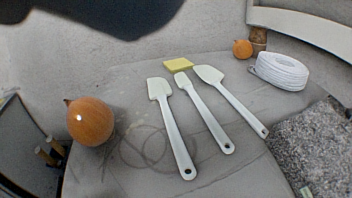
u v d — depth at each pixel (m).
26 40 0.255
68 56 0.413
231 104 0.230
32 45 0.289
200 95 0.259
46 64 0.374
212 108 0.224
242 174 0.115
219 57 0.450
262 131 0.168
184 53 0.586
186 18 0.502
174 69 0.346
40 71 0.370
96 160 0.126
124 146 0.155
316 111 0.131
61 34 0.352
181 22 0.506
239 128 0.179
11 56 0.216
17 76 0.286
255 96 0.246
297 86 0.234
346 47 0.139
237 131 0.175
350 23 0.112
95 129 0.121
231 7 0.521
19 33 0.208
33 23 0.244
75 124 0.108
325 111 0.125
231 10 0.529
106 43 0.456
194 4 0.477
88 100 0.133
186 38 0.551
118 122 0.195
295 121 0.126
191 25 0.525
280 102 0.221
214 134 0.166
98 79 0.521
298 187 0.067
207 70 0.328
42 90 0.416
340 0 0.114
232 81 0.302
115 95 0.264
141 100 0.249
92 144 0.121
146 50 0.528
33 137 0.388
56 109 0.504
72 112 0.112
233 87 0.279
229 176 0.116
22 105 0.353
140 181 0.112
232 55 0.470
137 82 0.312
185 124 0.194
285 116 0.186
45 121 0.503
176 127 0.180
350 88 0.154
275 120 0.182
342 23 0.143
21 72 0.298
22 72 0.303
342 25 0.132
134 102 0.243
